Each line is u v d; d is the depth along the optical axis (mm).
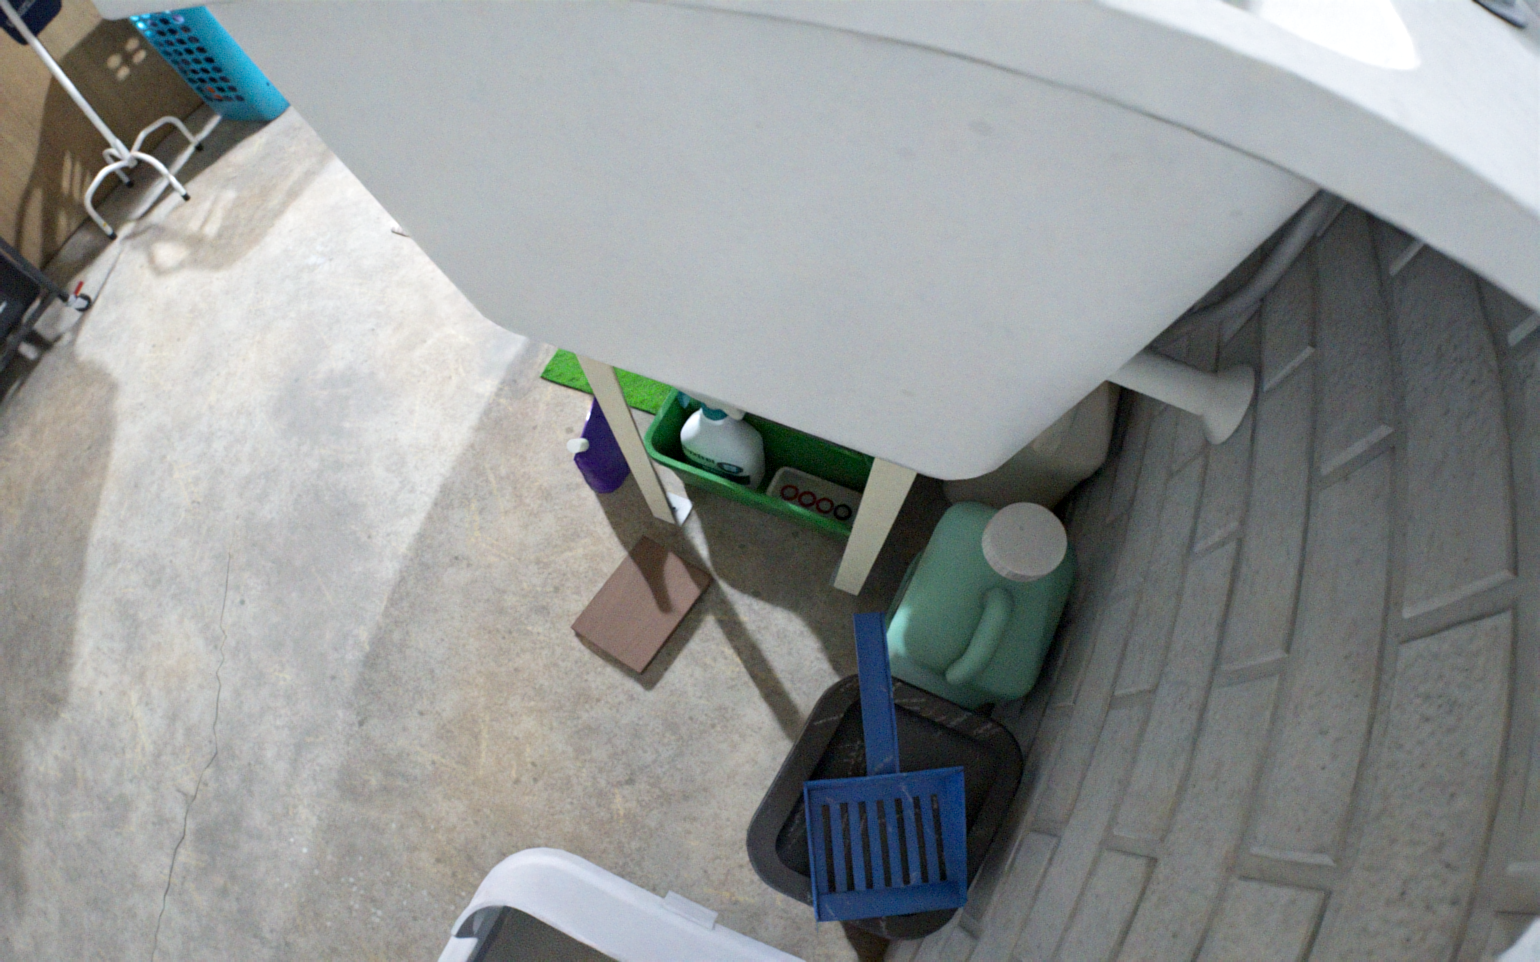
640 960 535
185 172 1467
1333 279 366
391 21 198
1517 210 79
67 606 960
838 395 360
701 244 274
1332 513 303
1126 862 353
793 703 859
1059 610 656
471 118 243
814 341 315
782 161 207
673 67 183
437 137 265
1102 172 156
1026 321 232
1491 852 125
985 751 579
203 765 843
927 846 541
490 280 400
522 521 984
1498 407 192
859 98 169
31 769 830
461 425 1058
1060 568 651
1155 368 486
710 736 847
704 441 864
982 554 651
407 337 1142
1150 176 150
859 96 169
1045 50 111
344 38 214
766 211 236
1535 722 129
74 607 959
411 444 1050
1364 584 255
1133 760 423
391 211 358
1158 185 151
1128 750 430
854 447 426
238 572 973
